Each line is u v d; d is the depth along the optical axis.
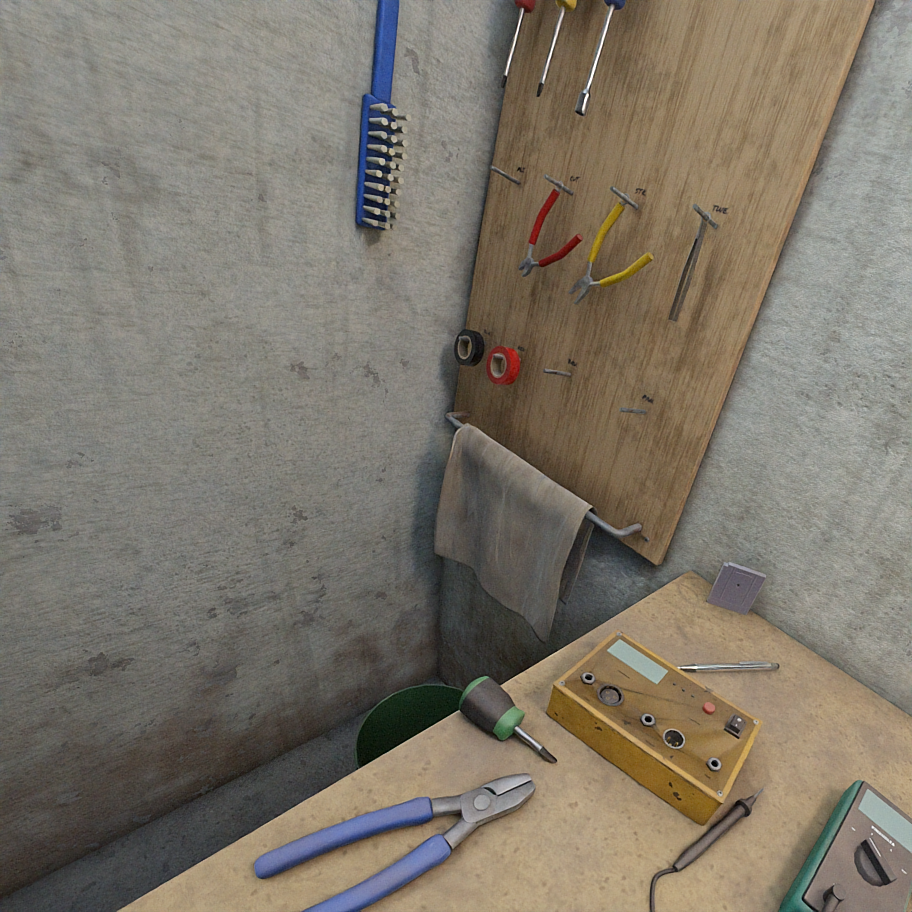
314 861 0.237
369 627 0.989
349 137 0.513
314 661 0.902
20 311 0.369
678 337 0.567
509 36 0.582
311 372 0.635
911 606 0.507
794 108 0.417
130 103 0.358
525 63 0.578
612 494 0.694
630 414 0.639
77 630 0.529
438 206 0.650
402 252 0.648
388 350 0.716
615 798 0.340
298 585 0.791
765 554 0.598
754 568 0.612
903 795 0.421
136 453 0.503
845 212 0.437
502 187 0.662
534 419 0.749
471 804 0.288
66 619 0.514
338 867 0.239
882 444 0.482
